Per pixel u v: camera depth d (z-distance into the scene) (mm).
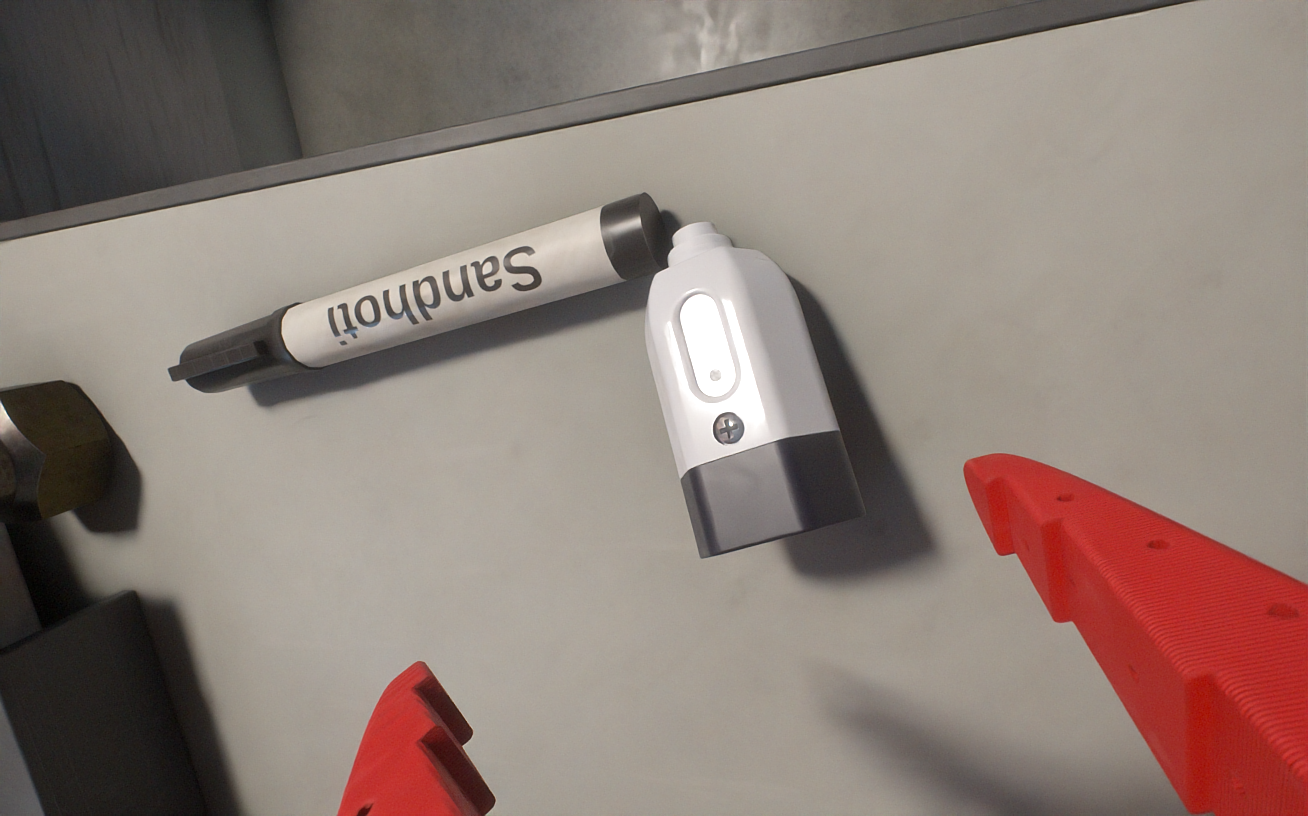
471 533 190
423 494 192
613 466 172
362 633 211
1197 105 122
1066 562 67
